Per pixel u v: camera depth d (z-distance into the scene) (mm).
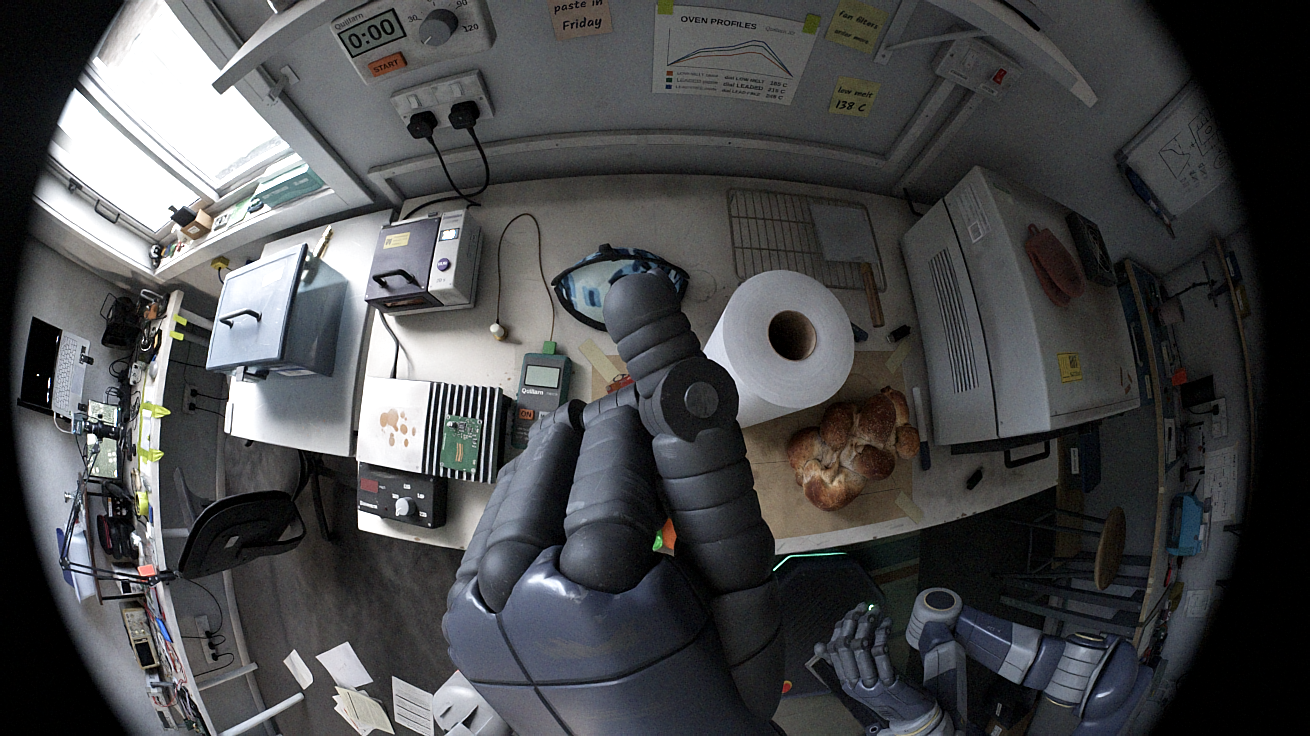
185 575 393
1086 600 551
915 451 452
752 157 593
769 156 586
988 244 359
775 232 554
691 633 55
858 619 308
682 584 61
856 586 922
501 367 548
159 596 417
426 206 623
